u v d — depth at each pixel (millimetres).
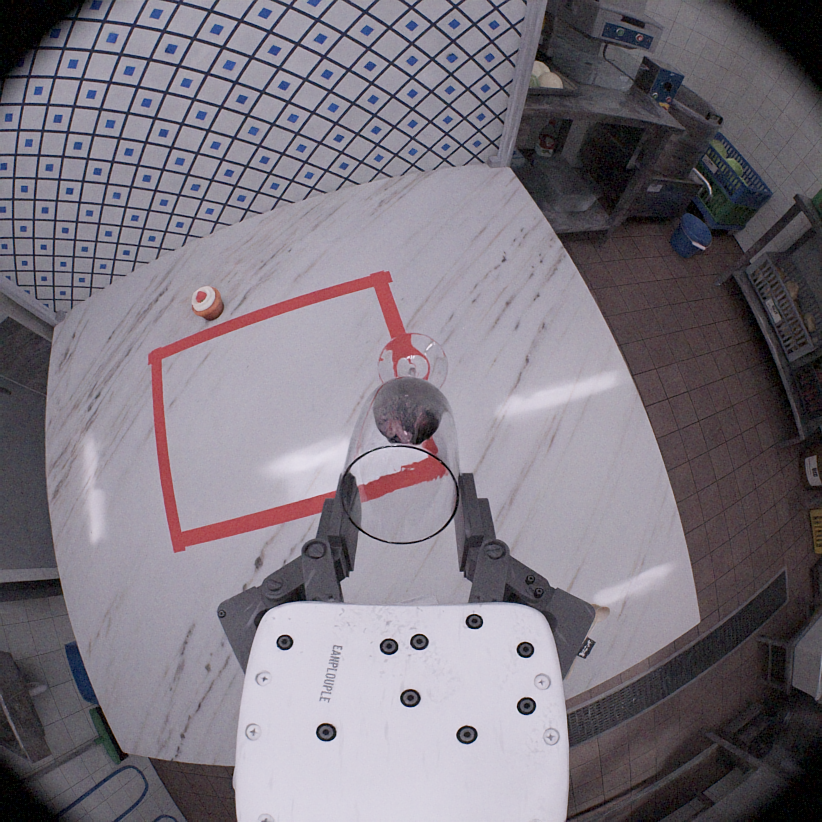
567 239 1676
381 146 747
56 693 761
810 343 1102
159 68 350
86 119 355
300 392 713
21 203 408
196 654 584
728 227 1579
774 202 1262
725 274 1515
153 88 384
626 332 1544
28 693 511
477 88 620
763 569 1235
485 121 725
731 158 1392
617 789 989
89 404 719
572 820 953
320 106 588
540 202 1495
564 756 66
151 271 808
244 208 796
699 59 862
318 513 657
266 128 598
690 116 910
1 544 1292
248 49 398
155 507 659
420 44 485
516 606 110
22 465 1420
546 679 88
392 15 406
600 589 611
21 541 1307
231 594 619
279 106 555
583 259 1645
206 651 587
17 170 333
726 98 1077
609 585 612
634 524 639
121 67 301
